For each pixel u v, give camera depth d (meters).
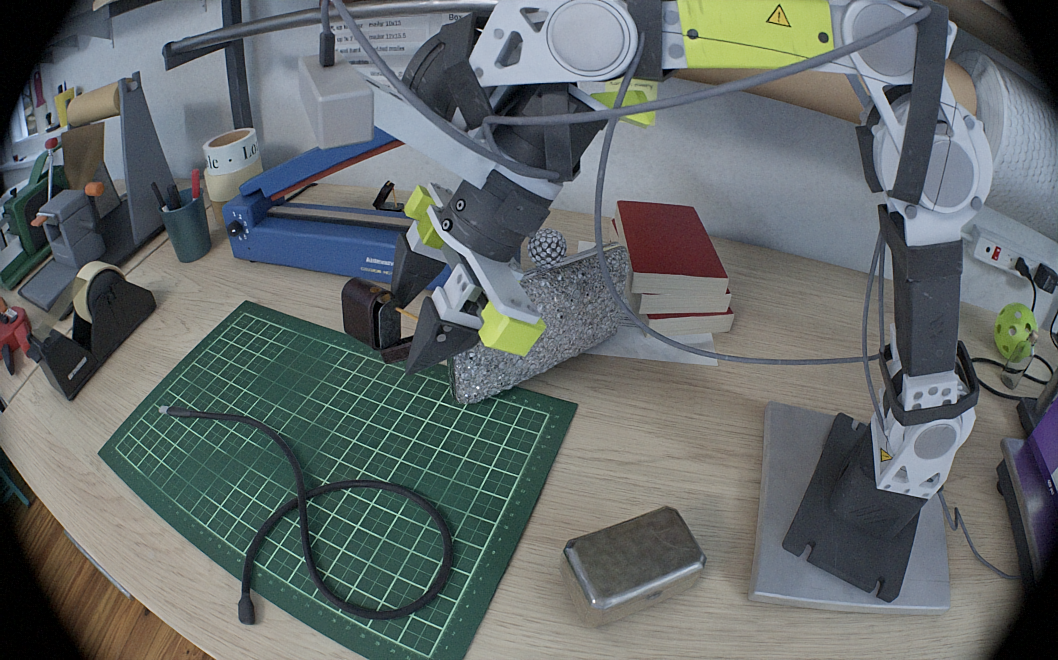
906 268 0.237
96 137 0.582
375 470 0.426
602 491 0.425
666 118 0.709
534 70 0.246
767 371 0.546
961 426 0.267
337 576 0.343
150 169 0.691
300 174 0.593
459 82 0.263
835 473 0.403
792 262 0.738
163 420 0.439
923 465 0.291
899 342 0.299
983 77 0.343
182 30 0.754
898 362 0.319
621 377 0.534
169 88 0.851
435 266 0.371
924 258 0.223
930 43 0.153
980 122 0.172
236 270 0.667
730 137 0.699
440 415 0.481
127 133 0.609
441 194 0.374
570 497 0.420
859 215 0.703
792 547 0.349
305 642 0.296
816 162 0.678
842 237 0.736
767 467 0.424
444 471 0.431
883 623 0.299
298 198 0.850
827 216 0.724
